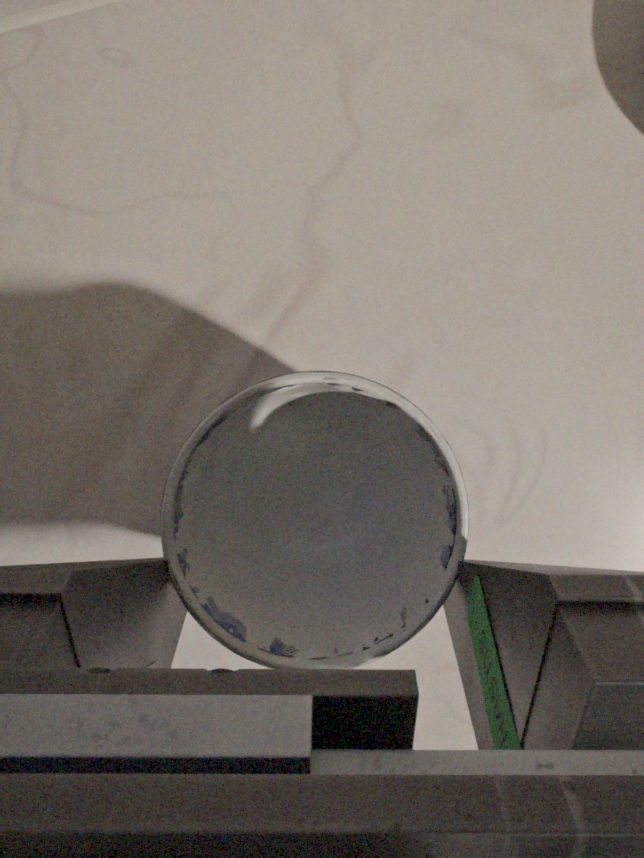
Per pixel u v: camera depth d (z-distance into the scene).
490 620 0.129
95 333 0.212
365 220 0.215
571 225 0.220
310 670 0.077
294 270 0.214
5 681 0.075
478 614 0.138
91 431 0.215
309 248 0.214
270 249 0.213
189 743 0.068
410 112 0.212
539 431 0.227
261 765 0.068
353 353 0.219
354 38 0.208
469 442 0.225
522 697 0.108
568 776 0.065
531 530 0.231
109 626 0.112
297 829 0.060
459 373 0.223
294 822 0.061
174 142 0.207
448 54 0.211
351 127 0.211
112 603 0.114
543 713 0.099
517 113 0.215
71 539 0.218
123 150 0.206
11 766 0.068
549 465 0.229
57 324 0.210
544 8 0.212
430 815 0.062
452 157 0.215
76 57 0.202
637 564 0.235
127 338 0.213
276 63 0.207
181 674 0.077
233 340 0.215
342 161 0.212
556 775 0.066
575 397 0.227
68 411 0.213
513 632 0.113
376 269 0.217
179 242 0.211
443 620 0.232
